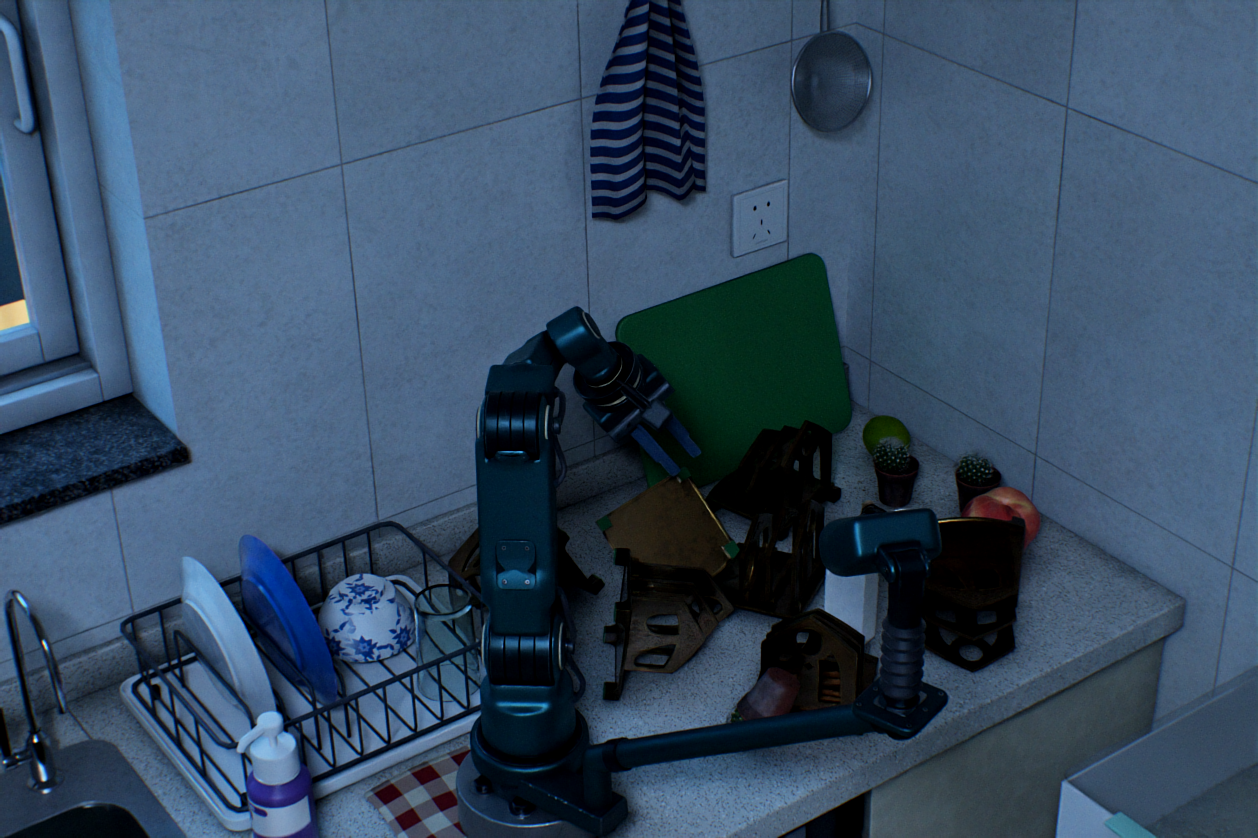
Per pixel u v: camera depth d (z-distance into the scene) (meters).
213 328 2.129
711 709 2.164
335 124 2.115
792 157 2.515
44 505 2.061
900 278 2.571
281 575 2.042
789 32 2.429
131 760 2.110
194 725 2.151
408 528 2.386
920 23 2.391
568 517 2.491
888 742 2.112
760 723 1.740
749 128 2.454
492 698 1.919
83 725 2.161
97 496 2.129
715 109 2.410
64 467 2.099
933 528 1.611
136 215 2.044
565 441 2.486
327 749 2.113
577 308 1.997
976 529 2.250
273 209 2.113
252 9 2.006
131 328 2.171
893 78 2.461
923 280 2.535
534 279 2.354
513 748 1.930
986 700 2.169
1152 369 2.257
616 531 2.328
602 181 2.315
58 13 2.008
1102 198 2.238
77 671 2.184
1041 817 2.372
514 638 1.889
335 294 2.201
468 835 1.987
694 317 2.504
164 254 2.059
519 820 1.946
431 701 2.178
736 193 2.482
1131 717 2.399
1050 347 2.382
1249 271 2.098
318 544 2.327
